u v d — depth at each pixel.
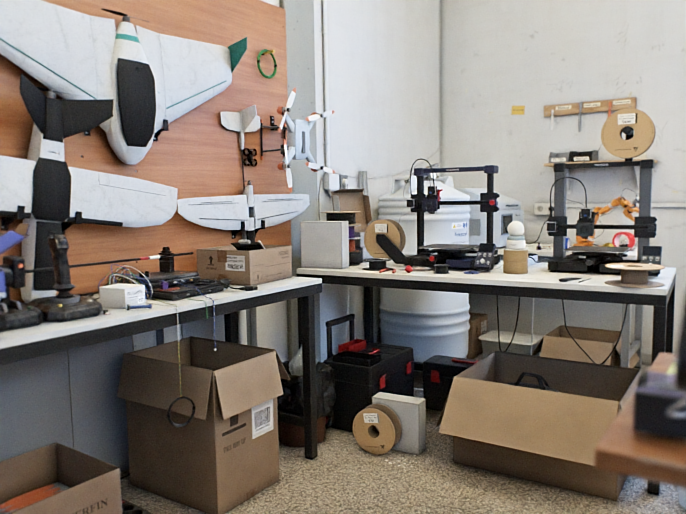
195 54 2.470
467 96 4.406
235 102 2.748
